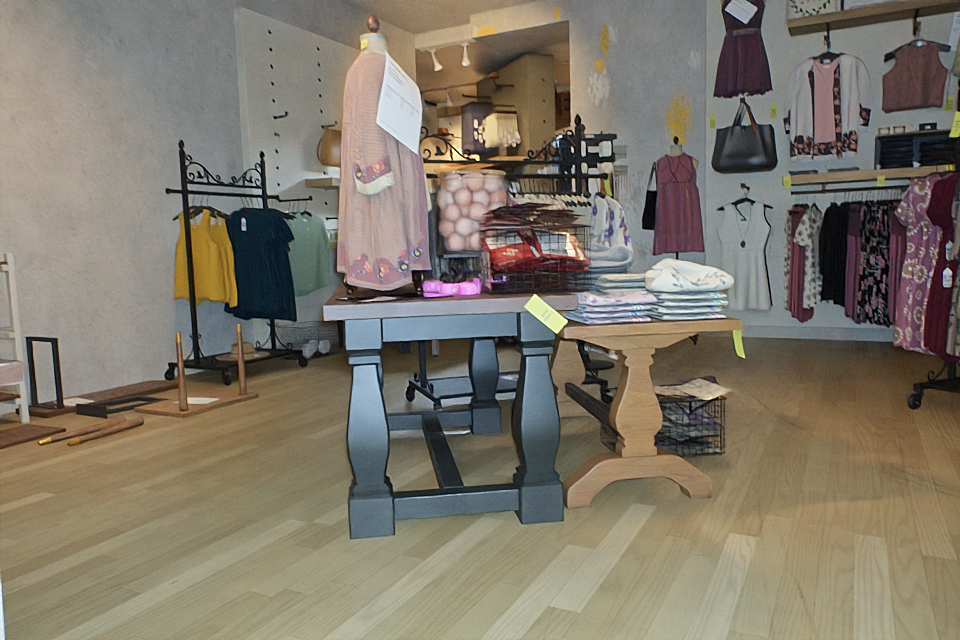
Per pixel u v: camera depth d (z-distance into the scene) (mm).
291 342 6045
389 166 2369
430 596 1836
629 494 2525
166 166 5101
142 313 4956
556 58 8513
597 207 3963
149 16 4952
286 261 5353
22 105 4214
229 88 5595
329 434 3466
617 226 3921
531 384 2263
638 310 2280
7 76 4137
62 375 4464
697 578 1888
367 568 2007
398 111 2403
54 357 4052
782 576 1884
